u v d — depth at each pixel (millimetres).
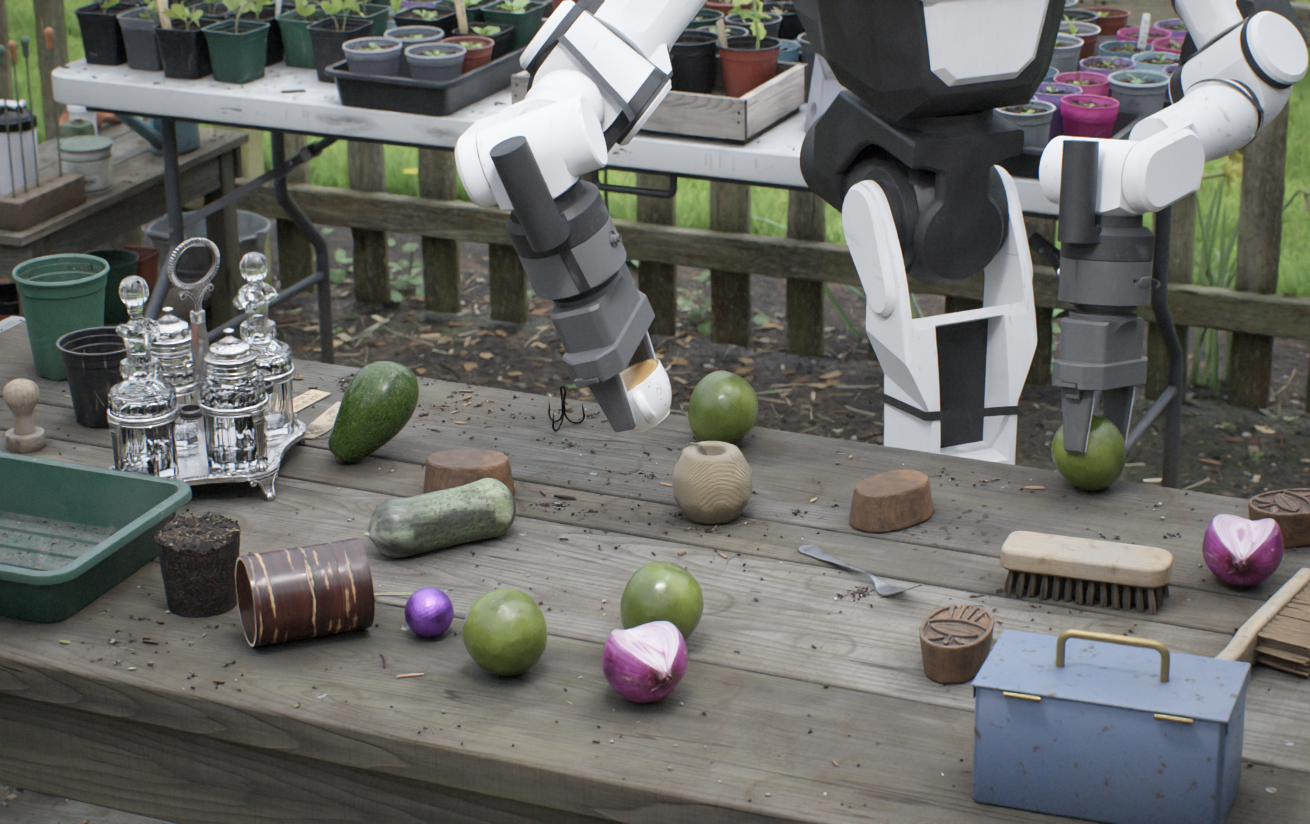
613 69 2693
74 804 3369
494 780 2297
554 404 3038
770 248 5446
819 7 2986
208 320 5706
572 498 2788
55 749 2534
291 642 2493
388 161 6670
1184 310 5169
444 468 2775
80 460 2903
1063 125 4118
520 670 2405
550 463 2880
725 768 2265
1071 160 2698
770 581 2602
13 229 4870
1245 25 2875
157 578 2625
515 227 2502
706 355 5602
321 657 2464
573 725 2338
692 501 2706
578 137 2453
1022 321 3041
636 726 2335
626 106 2685
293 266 5920
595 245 2499
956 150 2958
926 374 3005
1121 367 2751
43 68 6001
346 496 2805
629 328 2554
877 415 5287
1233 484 4949
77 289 3083
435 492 2675
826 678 2414
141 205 5180
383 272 5841
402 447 2926
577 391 5421
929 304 5883
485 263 6177
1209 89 2847
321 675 2431
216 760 2461
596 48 2693
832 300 5663
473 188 2479
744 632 2501
